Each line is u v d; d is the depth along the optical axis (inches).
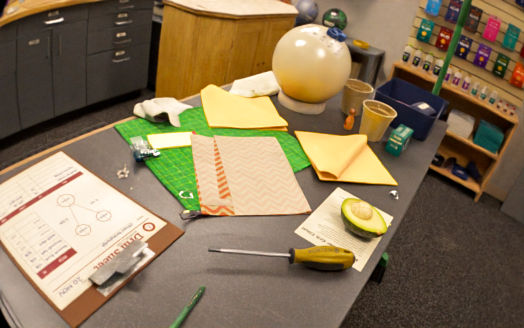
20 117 76.88
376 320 63.08
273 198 25.98
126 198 22.52
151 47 112.56
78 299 15.66
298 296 19.50
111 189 22.84
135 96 114.05
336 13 111.91
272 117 34.60
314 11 116.88
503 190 109.76
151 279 18.16
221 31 83.05
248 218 23.93
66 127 91.30
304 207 25.75
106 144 26.99
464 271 78.69
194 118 33.05
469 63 102.36
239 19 82.22
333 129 37.89
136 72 106.17
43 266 16.43
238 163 28.34
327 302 19.54
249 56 92.84
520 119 99.45
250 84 43.00
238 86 41.75
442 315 66.36
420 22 106.18
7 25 60.82
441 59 100.97
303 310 18.77
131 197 22.92
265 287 19.55
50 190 21.15
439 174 116.16
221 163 27.91
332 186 29.17
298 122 37.40
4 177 20.82
